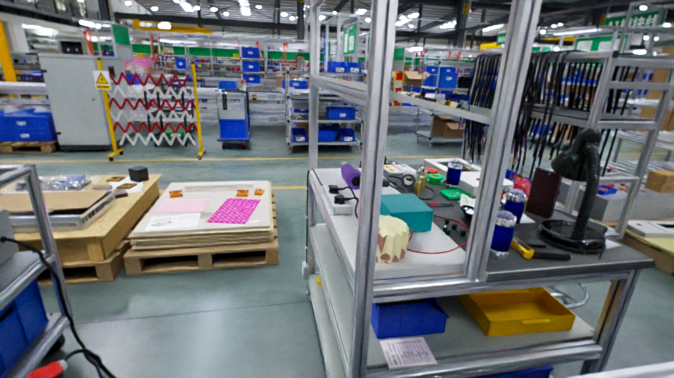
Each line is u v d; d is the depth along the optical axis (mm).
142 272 2084
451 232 1092
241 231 2168
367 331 877
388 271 878
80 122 4591
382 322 1046
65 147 4657
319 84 1395
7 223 1343
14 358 1263
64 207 2032
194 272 2129
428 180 1558
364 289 846
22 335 1307
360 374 923
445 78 5503
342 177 1509
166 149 5043
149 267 2131
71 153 4633
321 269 1431
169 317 1749
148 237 2092
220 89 6052
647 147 2285
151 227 2122
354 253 945
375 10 639
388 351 1015
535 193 1247
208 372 1448
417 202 1120
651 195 2875
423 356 1002
